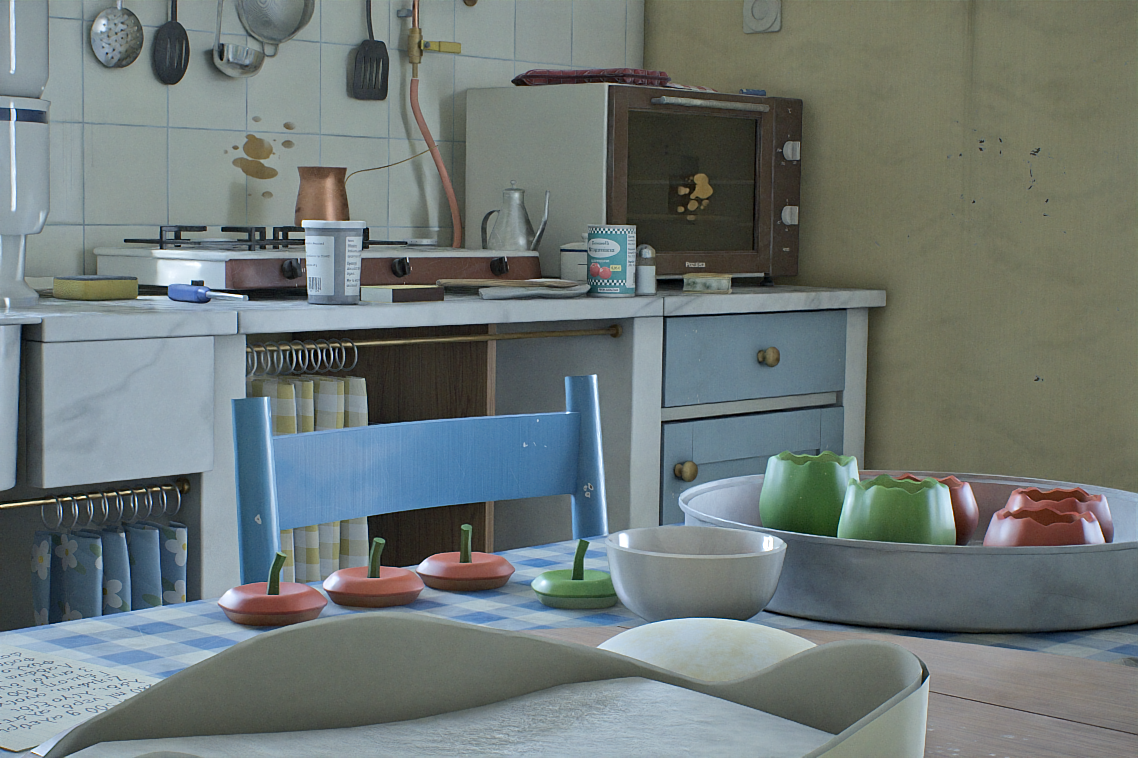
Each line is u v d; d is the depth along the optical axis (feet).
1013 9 10.874
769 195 11.528
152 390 7.824
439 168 11.185
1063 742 2.584
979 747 2.553
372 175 11.120
